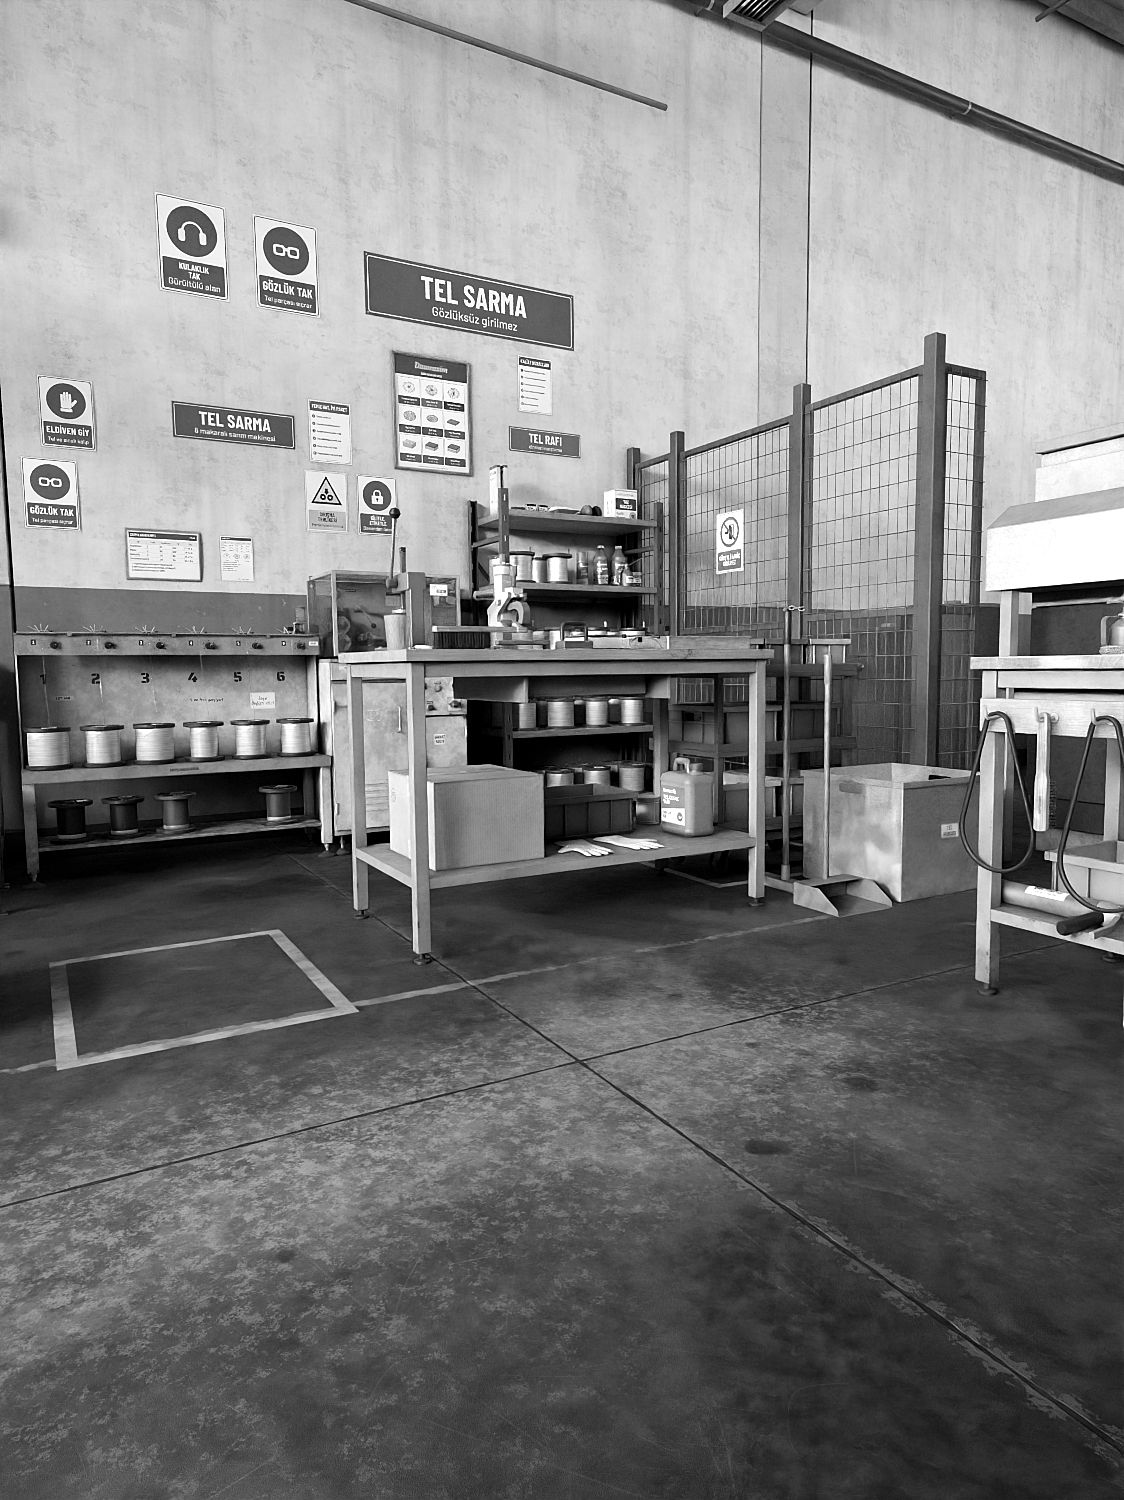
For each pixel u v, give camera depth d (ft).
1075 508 11.926
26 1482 3.255
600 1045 6.856
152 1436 3.432
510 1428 3.438
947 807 11.129
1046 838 13.693
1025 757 25.018
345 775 13.875
